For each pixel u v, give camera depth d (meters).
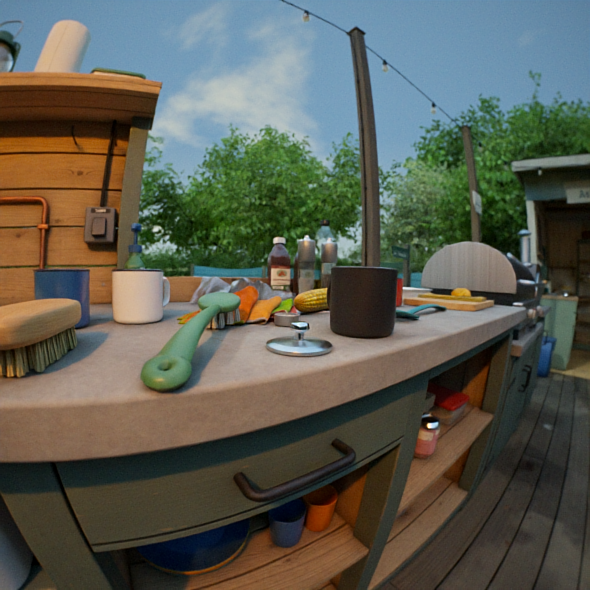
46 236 0.516
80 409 0.124
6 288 0.466
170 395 0.153
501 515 0.695
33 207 0.487
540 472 0.914
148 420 0.145
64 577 0.128
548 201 2.865
